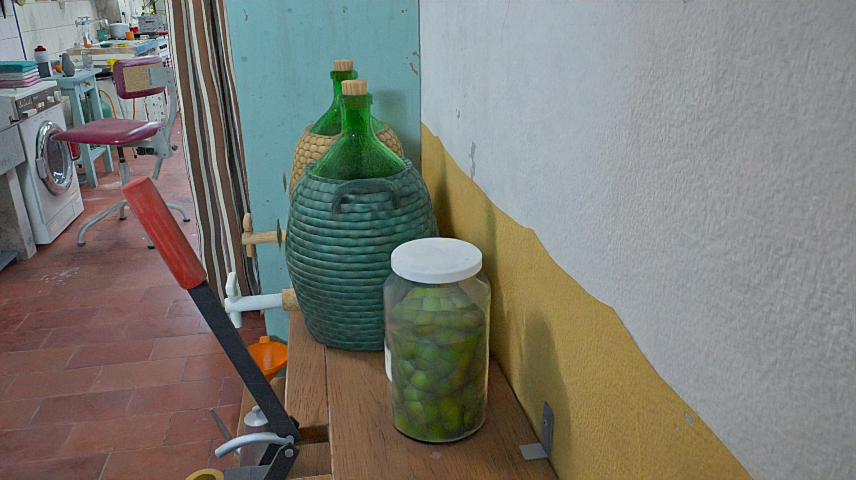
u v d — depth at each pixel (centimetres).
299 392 82.5
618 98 48.5
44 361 242.6
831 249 29.1
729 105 35.5
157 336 259.5
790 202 31.5
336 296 85.7
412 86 136.2
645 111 44.7
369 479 67.7
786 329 32.4
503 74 77.2
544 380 71.0
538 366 72.8
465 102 97.8
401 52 133.1
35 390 224.9
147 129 342.4
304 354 91.1
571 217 59.6
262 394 68.0
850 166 27.7
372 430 75.2
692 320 40.9
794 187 31.1
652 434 47.3
